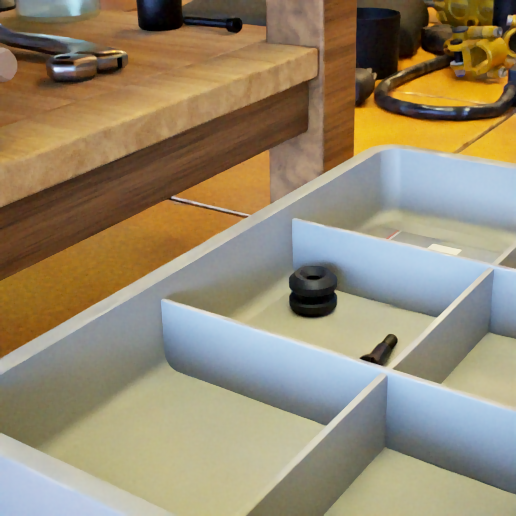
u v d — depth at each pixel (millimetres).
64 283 520
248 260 469
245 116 505
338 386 369
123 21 630
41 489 305
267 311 475
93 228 422
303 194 506
